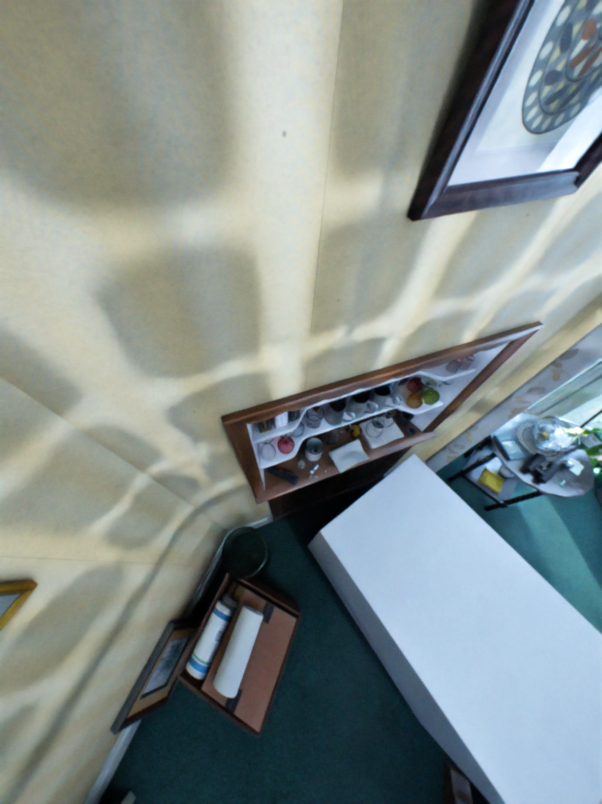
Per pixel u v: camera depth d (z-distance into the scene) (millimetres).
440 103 284
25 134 205
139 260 302
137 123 221
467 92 263
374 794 1239
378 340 598
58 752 802
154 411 520
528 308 730
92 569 654
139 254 297
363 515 1100
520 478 1468
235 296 381
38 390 390
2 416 371
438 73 263
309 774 1273
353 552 1021
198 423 609
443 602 931
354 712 1389
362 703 1408
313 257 376
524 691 804
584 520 1937
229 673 1064
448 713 778
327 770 1280
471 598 937
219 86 220
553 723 767
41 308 305
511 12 220
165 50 197
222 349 454
